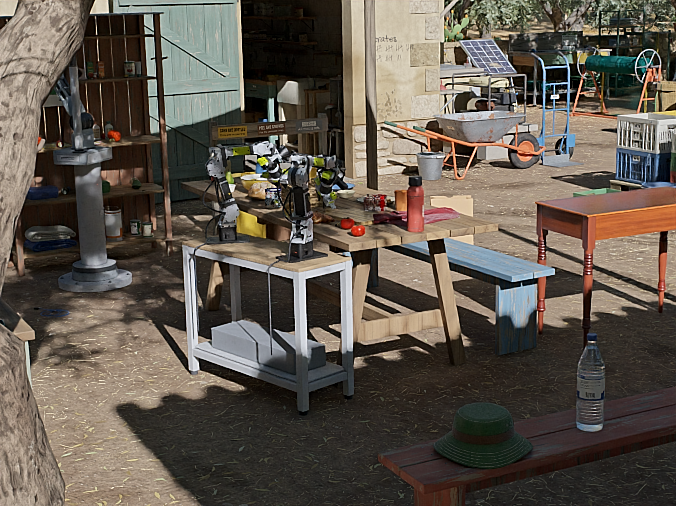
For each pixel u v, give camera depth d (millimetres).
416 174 11833
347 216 5572
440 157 11339
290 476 4433
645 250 8144
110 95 8222
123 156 8353
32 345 6206
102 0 10013
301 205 5066
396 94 11642
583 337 5837
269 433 4876
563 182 11124
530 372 5588
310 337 6240
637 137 10001
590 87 19324
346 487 4321
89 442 4819
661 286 6508
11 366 2495
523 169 12002
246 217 8544
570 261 7865
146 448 4745
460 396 5266
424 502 3527
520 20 33301
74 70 7019
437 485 3285
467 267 5968
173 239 8880
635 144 10043
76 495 4305
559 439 3573
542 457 3445
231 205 5445
